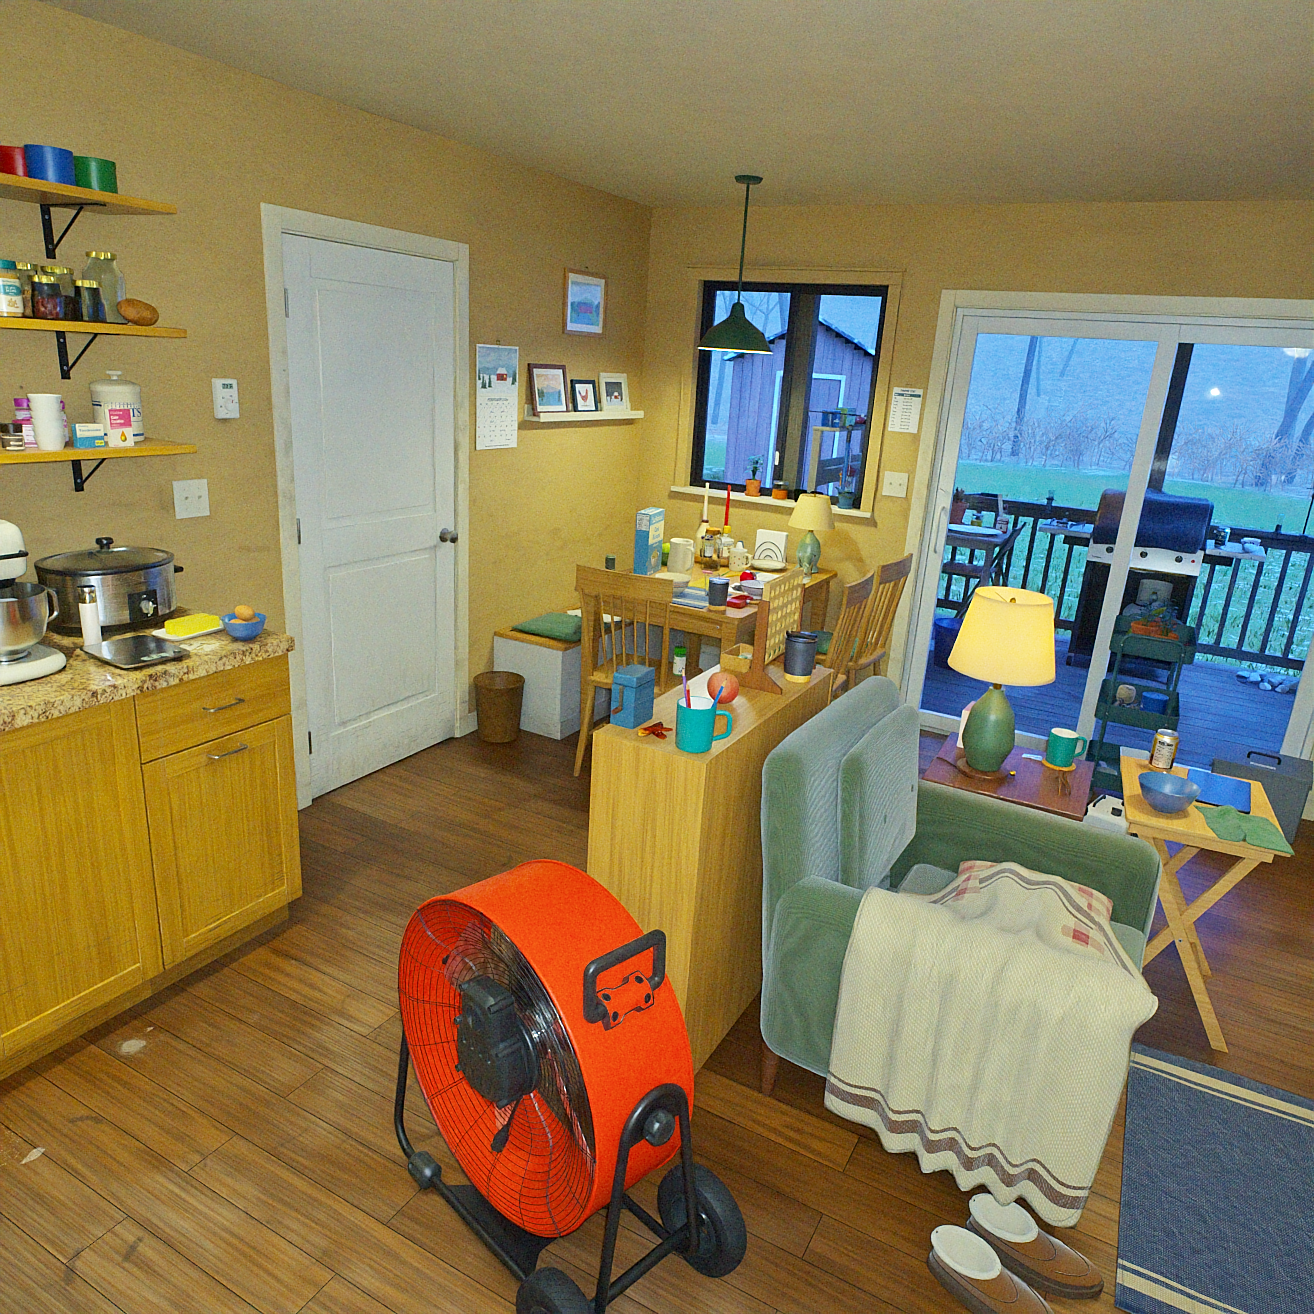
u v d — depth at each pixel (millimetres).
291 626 3392
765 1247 1948
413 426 3746
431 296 3698
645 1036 1659
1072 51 2194
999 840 2563
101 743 2221
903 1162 2182
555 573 4803
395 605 3860
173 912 2481
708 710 1990
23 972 2168
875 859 2279
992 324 4281
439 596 4075
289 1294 1787
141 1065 2313
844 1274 1902
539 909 1733
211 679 2439
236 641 2539
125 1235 1880
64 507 2637
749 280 4728
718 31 2223
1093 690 4445
